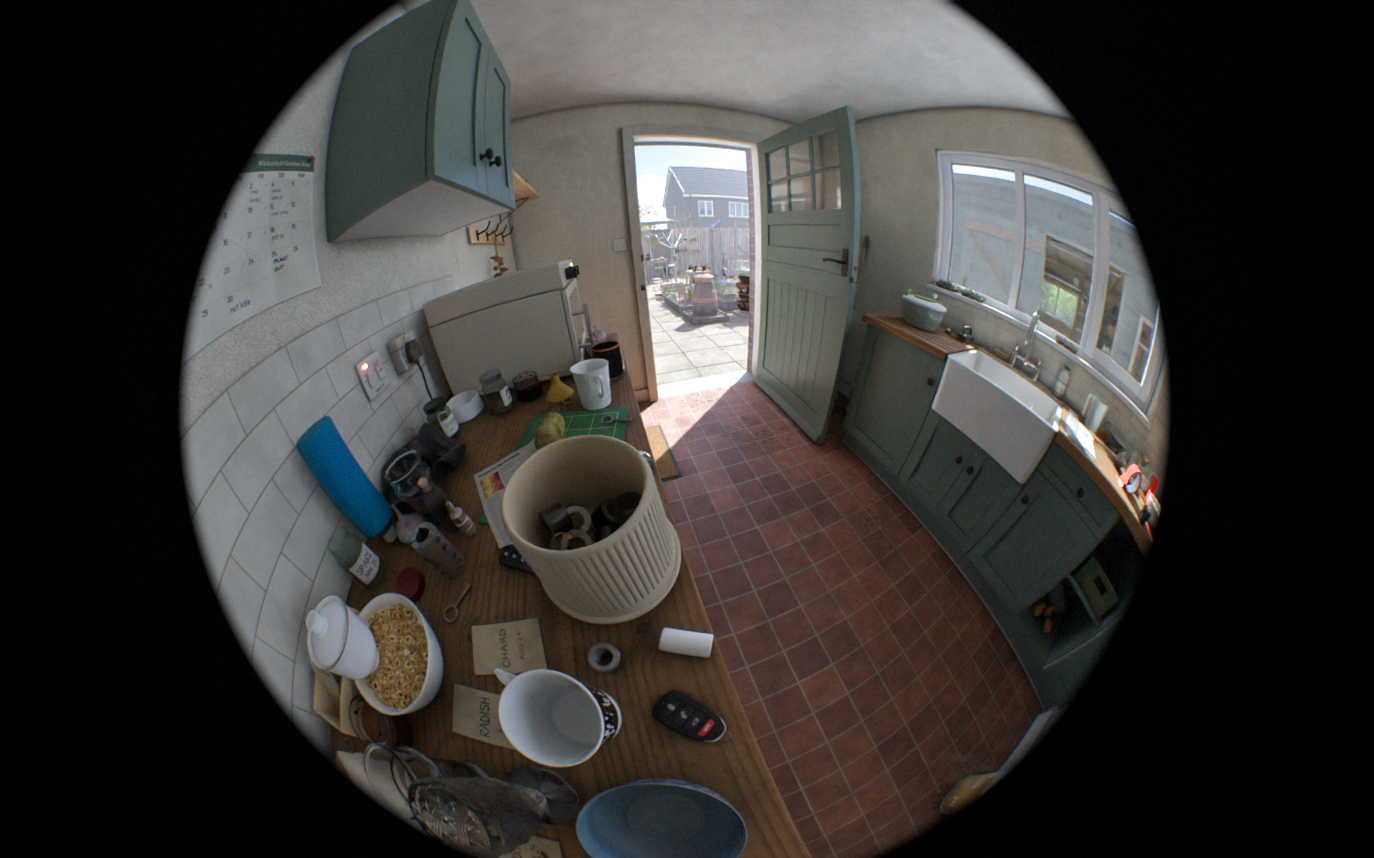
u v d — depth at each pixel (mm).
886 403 1257
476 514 363
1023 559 406
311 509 162
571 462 287
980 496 699
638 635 230
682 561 306
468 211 525
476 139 336
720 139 1368
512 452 493
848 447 1686
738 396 2325
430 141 195
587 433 527
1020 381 646
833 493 1392
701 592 1030
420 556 281
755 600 971
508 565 286
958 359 818
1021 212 390
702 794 72
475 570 281
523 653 197
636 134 1237
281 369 126
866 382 1382
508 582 274
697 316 4224
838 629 783
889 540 1068
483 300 563
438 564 245
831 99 839
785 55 520
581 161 1295
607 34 401
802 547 1152
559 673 134
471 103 259
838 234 1126
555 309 632
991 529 611
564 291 616
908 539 1038
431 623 199
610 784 84
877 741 308
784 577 1040
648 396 2344
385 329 422
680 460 1738
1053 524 298
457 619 215
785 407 2045
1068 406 382
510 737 79
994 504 615
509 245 1414
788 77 719
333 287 234
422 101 130
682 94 1040
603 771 96
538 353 677
